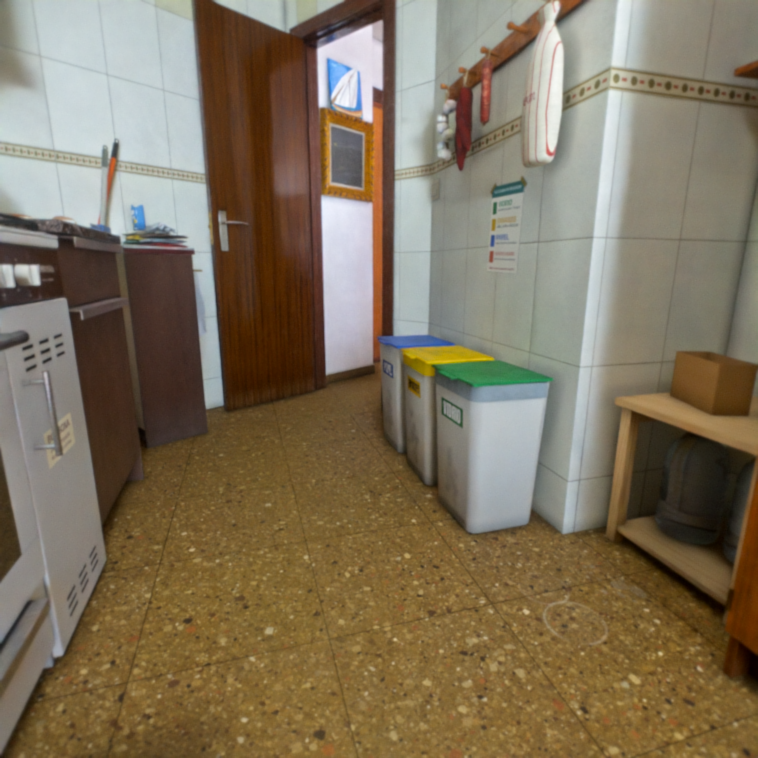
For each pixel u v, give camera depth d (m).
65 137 2.025
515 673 0.954
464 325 2.015
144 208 2.304
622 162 1.223
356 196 3.209
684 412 1.204
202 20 2.227
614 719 0.857
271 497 1.681
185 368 2.203
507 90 1.592
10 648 0.741
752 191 1.364
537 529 1.482
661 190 1.276
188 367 2.213
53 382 1.010
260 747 0.804
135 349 2.029
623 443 1.348
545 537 1.438
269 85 2.522
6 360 0.821
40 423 0.934
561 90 1.267
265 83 2.504
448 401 1.486
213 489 1.740
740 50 1.246
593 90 1.216
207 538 1.425
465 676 0.946
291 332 2.890
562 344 1.400
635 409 1.279
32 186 1.968
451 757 0.789
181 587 1.206
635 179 1.245
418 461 1.829
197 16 2.209
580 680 0.938
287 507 1.611
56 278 1.075
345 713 0.866
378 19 2.417
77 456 1.120
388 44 2.260
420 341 2.066
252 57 2.430
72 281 1.196
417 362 1.719
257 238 2.621
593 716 0.863
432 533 1.457
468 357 1.697
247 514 1.564
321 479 1.826
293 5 2.638
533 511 1.592
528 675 0.949
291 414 2.637
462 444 1.424
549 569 1.285
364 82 3.160
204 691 0.910
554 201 1.394
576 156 1.292
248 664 0.972
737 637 0.903
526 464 1.440
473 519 1.439
